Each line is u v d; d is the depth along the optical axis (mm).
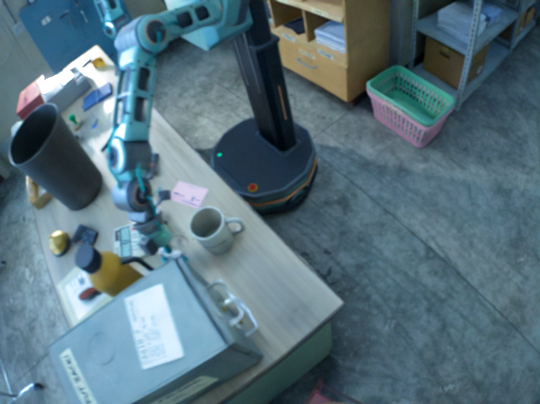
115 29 928
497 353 1256
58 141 720
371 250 1681
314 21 1908
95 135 1107
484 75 2097
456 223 1664
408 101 2105
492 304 1394
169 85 2714
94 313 501
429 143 1963
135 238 815
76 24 1971
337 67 1933
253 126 1900
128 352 458
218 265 765
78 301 765
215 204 852
